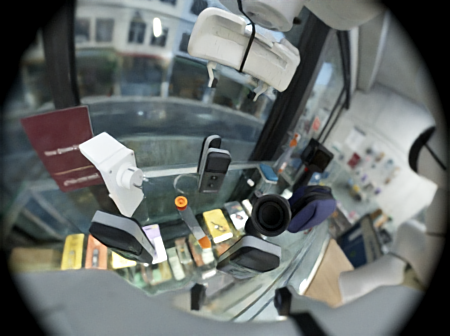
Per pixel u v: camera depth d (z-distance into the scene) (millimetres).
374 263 143
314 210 213
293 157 1031
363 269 171
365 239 780
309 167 382
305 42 330
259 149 828
